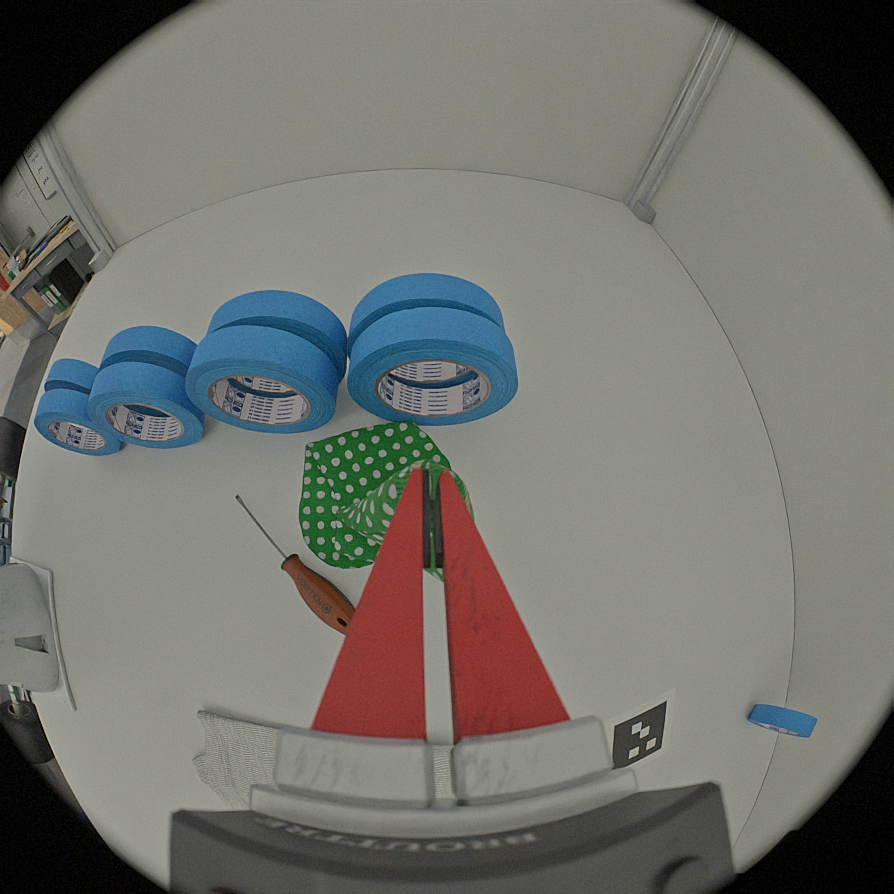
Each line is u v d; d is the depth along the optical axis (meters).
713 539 0.272
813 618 0.202
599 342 0.337
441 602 0.236
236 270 0.331
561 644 0.230
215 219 0.379
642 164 0.401
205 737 0.159
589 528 0.265
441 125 0.365
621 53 0.157
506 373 0.202
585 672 0.222
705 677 0.218
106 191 0.220
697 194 0.336
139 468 0.237
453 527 0.078
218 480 0.246
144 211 0.327
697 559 0.263
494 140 0.399
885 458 0.109
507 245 0.381
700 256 0.399
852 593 0.139
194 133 0.233
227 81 0.165
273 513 0.244
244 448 0.258
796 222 0.165
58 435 0.167
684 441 0.307
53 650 0.122
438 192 0.422
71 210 0.175
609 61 0.184
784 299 0.250
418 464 0.107
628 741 0.195
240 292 0.318
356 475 0.256
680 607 0.245
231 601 0.215
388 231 0.370
